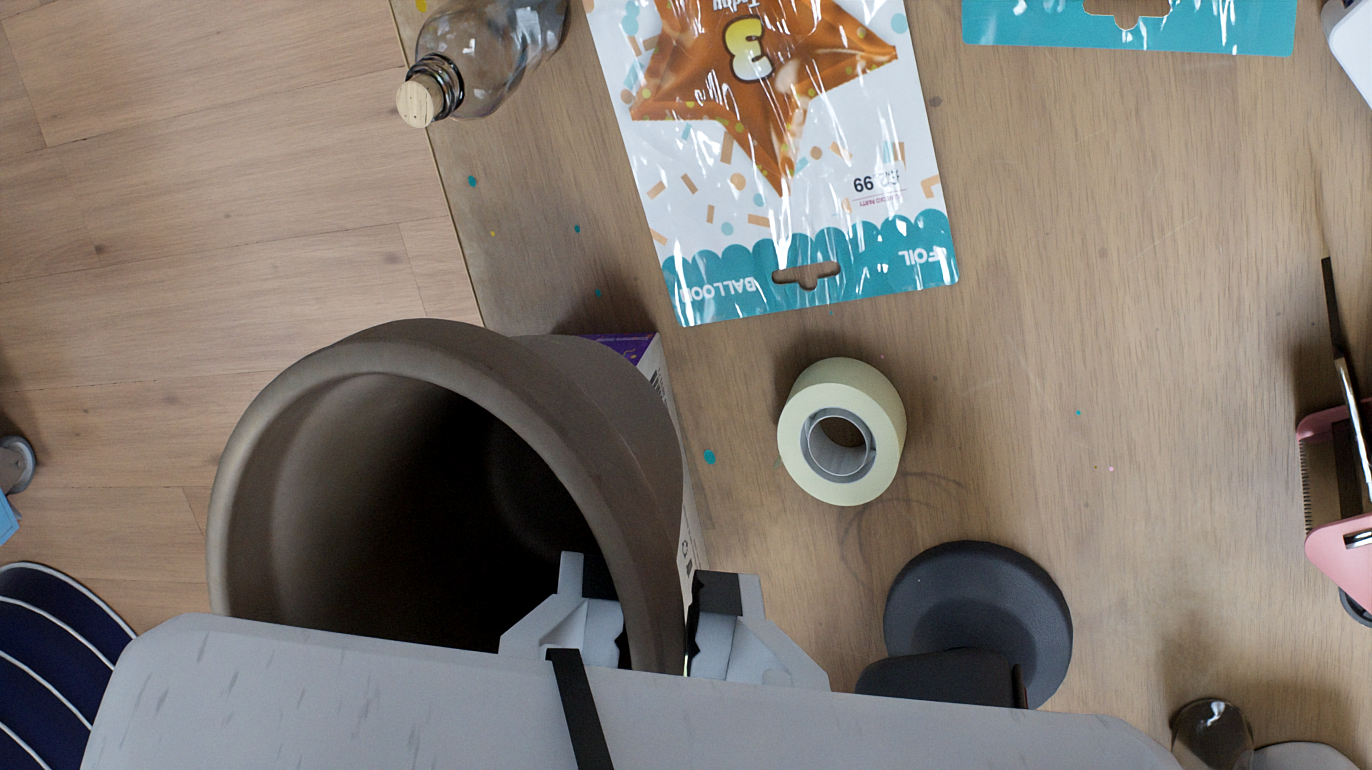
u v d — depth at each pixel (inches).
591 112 20.58
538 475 13.89
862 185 19.63
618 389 12.06
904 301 20.43
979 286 19.90
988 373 20.56
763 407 22.23
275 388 10.12
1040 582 21.78
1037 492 21.31
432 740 7.91
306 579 11.78
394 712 8.05
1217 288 18.67
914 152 19.13
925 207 19.49
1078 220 18.88
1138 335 19.43
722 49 19.24
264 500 11.12
